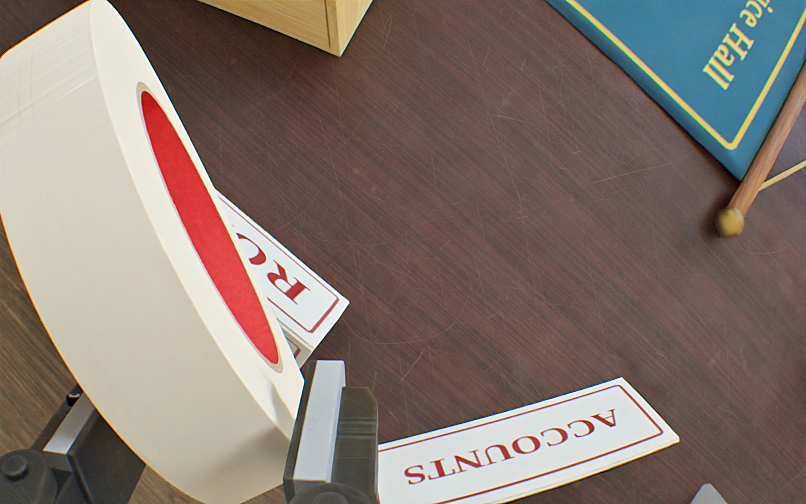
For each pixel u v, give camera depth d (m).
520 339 0.386
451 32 0.395
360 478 0.088
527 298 0.388
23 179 0.076
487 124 0.393
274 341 0.160
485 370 0.382
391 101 0.387
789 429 0.407
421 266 0.382
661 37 0.413
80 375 0.079
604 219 0.398
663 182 0.405
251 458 0.100
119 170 0.078
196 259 0.102
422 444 0.362
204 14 0.377
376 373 0.374
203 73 0.374
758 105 0.411
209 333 0.084
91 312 0.078
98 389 0.080
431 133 0.388
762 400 0.405
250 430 0.095
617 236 0.398
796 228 0.418
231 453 0.096
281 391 0.124
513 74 0.398
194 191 0.173
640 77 0.408
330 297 0.359
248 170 0.374
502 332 0.385
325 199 0.378
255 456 0.100
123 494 0.097
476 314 0.384
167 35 0.373
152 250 0.079
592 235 0.396
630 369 0.393
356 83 0.385
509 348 0.385
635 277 0.398
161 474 0.091
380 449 0.364
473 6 0.398
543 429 0.354
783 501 0.403
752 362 0.405
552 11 0.405
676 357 0.398
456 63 0.394
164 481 0.352
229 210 0.358
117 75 0.099
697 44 0.416
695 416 0.397
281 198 0.375
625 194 0.401
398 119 0.387
